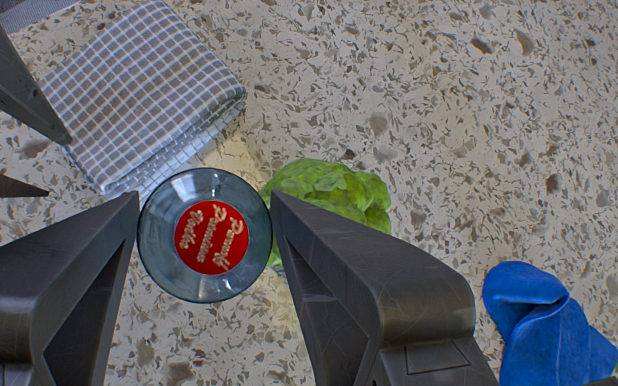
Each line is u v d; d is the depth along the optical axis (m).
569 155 0.567
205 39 0.506
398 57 0.545
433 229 0.511
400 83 0.539
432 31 0.562
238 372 0.446
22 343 0.062
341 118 0.517
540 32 0.598
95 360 0.096
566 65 0.596
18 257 0.079
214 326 0.451
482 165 0.538
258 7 0.526
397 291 0.078
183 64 0.427
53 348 0.096
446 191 0.523
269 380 0.450
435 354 0.076
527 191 0.544
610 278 0.545
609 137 0.587
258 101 0.503
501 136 0.551
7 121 0.449
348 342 0.111
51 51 0.472
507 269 0.509
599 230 0.555
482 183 0.534
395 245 0.098
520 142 0.555
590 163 0.571
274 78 0.512
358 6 0.550
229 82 0.430
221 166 0.483
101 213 0.110
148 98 0.414
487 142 0.546
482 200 0.529
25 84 0.102
